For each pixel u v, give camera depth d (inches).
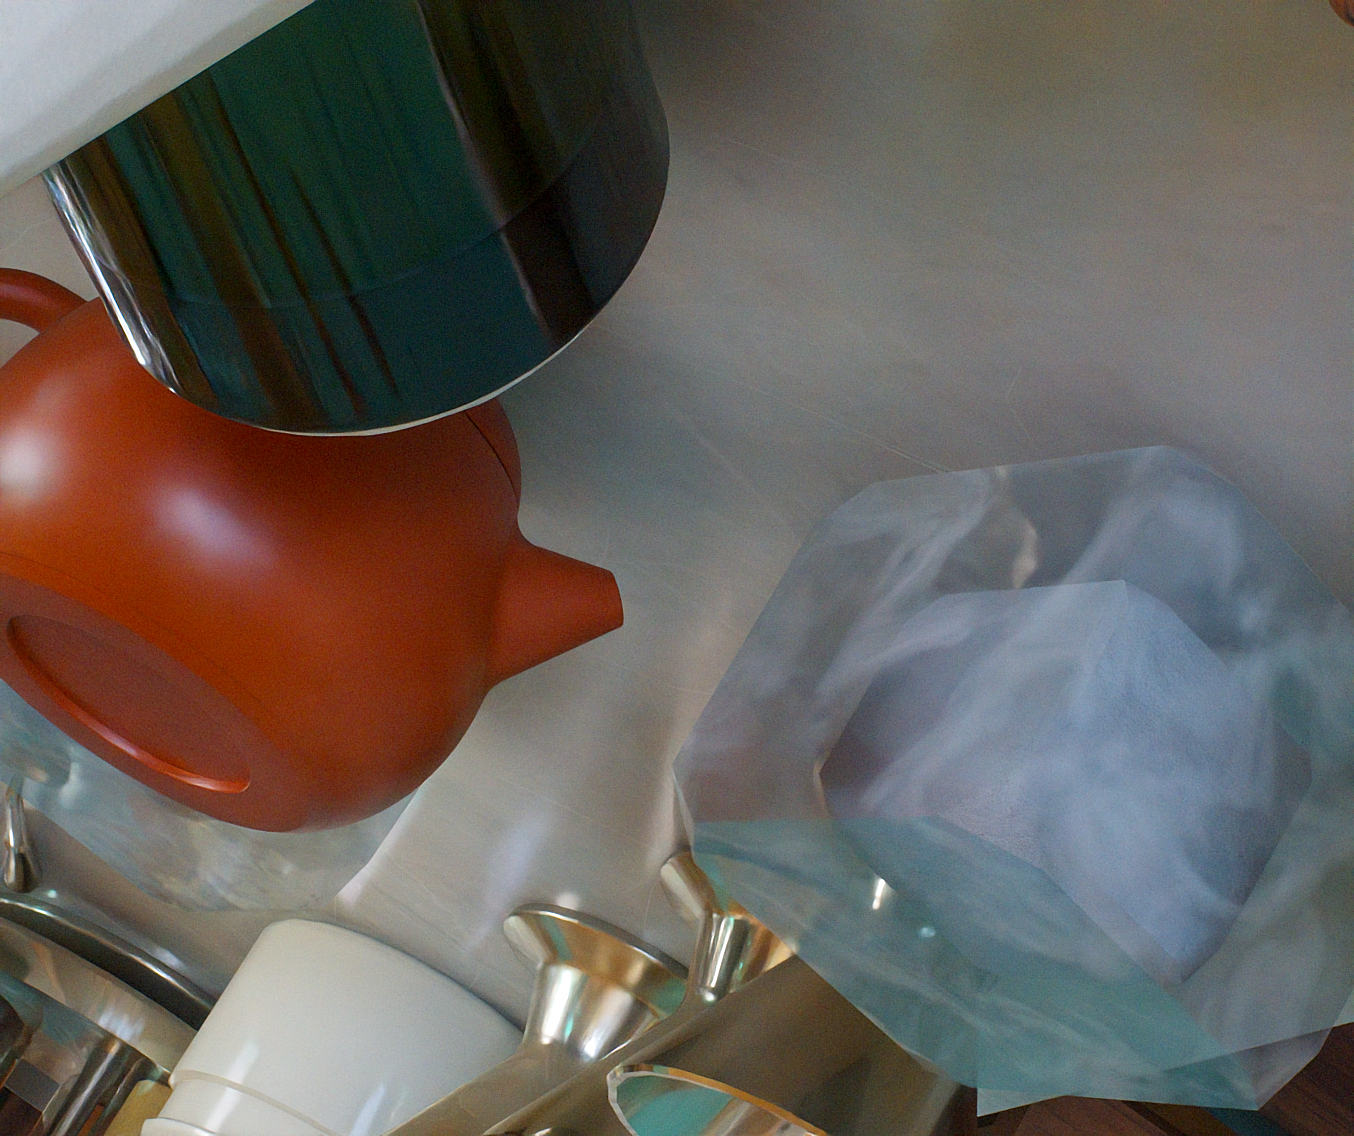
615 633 23.91
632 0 17.22
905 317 18.42
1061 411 18.40
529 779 27.16
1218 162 15.82
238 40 8.24
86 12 7.70
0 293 20.83
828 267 18.40
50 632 19.74
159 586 18.60
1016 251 17.33
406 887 31.08
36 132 7.80
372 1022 32.25
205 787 20.45
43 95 7.74
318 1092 31.91
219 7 7.99
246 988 33.04
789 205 18.08
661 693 24.37
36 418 19.01
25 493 18.88
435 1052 32.26
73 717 20.63
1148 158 16.08
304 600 18.70
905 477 19.90
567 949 29.35
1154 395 17.78
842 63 16.73
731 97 17.50
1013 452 19.02
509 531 20.07
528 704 25.84
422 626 19.16
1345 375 16.72
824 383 19.47
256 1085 32.06
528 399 21.57
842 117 17.13
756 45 16.99
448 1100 28.92
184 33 7.96
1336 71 14.82
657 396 20.65
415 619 19.11
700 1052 21.83
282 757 19.23
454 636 19.41
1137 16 15.23
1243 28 14.91
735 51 17.13
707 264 19.04
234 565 18.58
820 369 19.36
